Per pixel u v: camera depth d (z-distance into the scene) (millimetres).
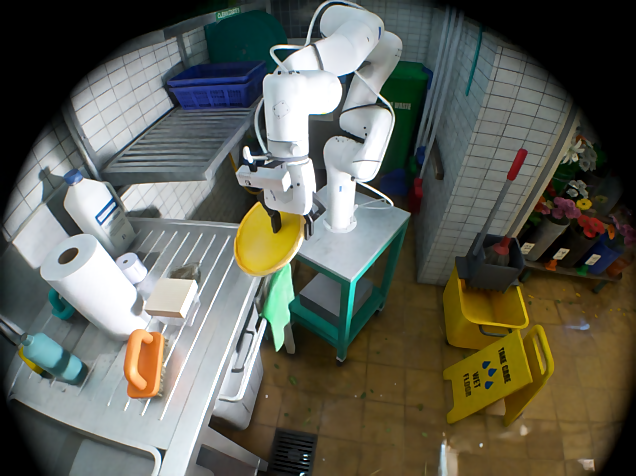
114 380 593
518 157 925
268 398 1411
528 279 1821
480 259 1254
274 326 754
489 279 1310
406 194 2359
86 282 494
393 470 1210
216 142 927
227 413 957
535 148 1034
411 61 2179
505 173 1150
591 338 1545
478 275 1303
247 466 1034
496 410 1341
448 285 1539
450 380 1441
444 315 1672
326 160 857
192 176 812
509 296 1388
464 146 1137
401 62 1986
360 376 1468
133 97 923
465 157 1135
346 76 1823
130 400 567
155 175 825
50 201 686
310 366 1505
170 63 1062
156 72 999
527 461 1192
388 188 2342
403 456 1242
